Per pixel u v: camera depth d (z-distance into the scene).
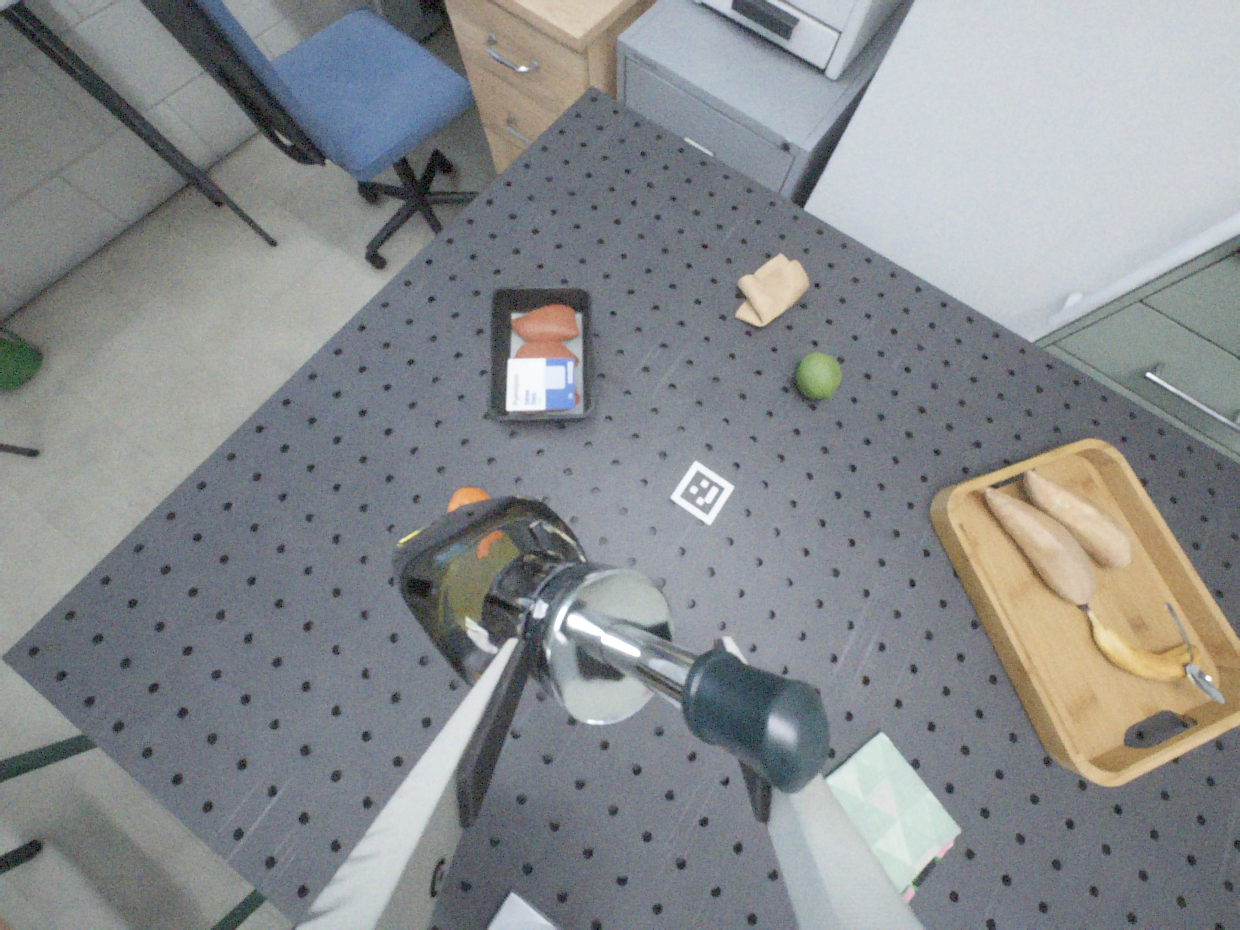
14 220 1.233
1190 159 0.511
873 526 0.584
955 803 0.504
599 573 0.085
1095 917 0.482
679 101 0.838
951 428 0.633
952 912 0.476
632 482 0.581
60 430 1.255
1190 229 0.558
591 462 0.584
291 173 1.534
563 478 0.577
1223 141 0.486
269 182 1.519
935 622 0.556
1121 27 0.466
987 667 0.545
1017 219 0.662
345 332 0.613
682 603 0.544
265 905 1.002
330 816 0.465
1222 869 0.502
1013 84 0.549
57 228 1.309
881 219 0.787
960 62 0.562
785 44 0.809
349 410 0.584
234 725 0.482
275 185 1.517
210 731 0.479
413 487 0.562
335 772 0.482
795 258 0.692
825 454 0.607
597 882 0.464
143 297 1.378
